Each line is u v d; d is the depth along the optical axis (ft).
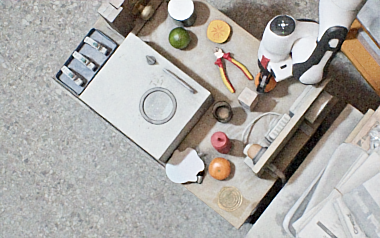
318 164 7.674
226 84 7.971
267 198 10.291
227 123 7.969
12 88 10.916
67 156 10.690
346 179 6.477
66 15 10.968
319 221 6.428
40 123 10.799
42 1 11.039
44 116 10.806
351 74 10.381
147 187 10.500
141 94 7.678
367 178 6.451
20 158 10.765
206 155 7.948
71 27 10.935
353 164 6.545
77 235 10.525
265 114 7.911
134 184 10.527
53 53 10.915
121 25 7.809
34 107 10.841
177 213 10.405
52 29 10.964
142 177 10.527
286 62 7.265
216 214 10.342
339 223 6.414
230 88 7.965
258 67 8.009
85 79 8.204
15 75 10.937
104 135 10.668
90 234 10.506
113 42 8.168
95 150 10.655
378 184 6.295
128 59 7.742
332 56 6.685
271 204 7.676
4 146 10.816
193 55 8.108
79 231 10.529
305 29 6.939
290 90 7.938
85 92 7.749
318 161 7.678
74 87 8.207
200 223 10.351
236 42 8.072
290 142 7.867
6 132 10.840
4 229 10.656
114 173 10.580
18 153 10.778
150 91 7.654
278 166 7.848
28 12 11.041
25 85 10.900
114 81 7.729
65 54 10.892
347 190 6.449
